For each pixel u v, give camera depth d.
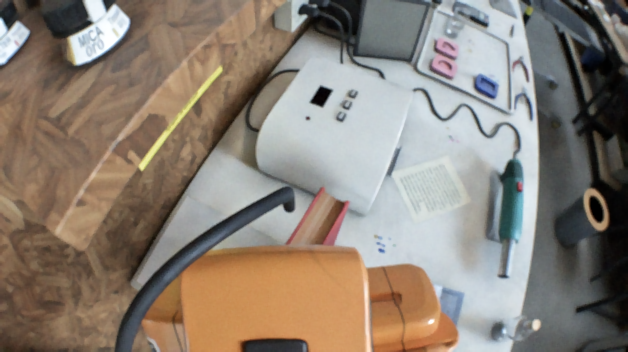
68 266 0.296
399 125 0.470
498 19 0.853
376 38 0.637
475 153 0.574
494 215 0.511
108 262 0.376
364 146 0.449
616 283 1.242
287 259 0.100
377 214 0.508
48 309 0.267
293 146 0.457
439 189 0.532
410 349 0.157
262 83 0.650
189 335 0.095
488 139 0.592
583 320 1.161
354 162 0.441
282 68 0.660
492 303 0.434
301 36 0.719
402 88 0.513
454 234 0.493
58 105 0.093
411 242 0.486
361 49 0.667
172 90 0.102
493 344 0.400
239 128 0.581
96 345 0.380
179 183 0.500
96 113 0.091
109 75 0.100
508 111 0.621
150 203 0.439
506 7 0.906
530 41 2.366
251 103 0.603
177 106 0.109
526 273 0.456
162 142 0.407
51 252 0.264
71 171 0.080
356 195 0.458
